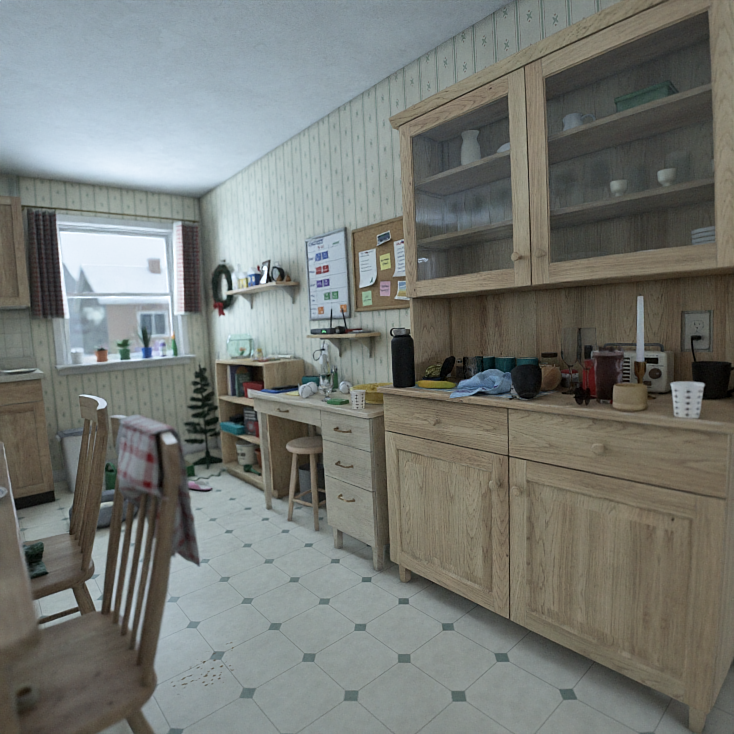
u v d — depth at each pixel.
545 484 1.371
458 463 1.620
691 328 1.397
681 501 1.092
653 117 1.277
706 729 1.135
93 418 1.497
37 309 3.300
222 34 1.856
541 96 1.417
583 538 1.293
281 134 2.910
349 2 1.707
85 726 0.747
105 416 1.269
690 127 1.335
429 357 2.041
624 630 1.223
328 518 2.273
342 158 2.596
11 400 2.847
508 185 1.822
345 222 2.630
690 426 1.047
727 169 1.079
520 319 1.844
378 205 2.412
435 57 2.035
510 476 1.460
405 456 1.827
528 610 1.456
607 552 1.244
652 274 1.252
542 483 1.378
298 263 3.038
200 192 4.037
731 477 1.044
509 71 1.483
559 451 1.326
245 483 3.327
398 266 2.332
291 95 2.413
